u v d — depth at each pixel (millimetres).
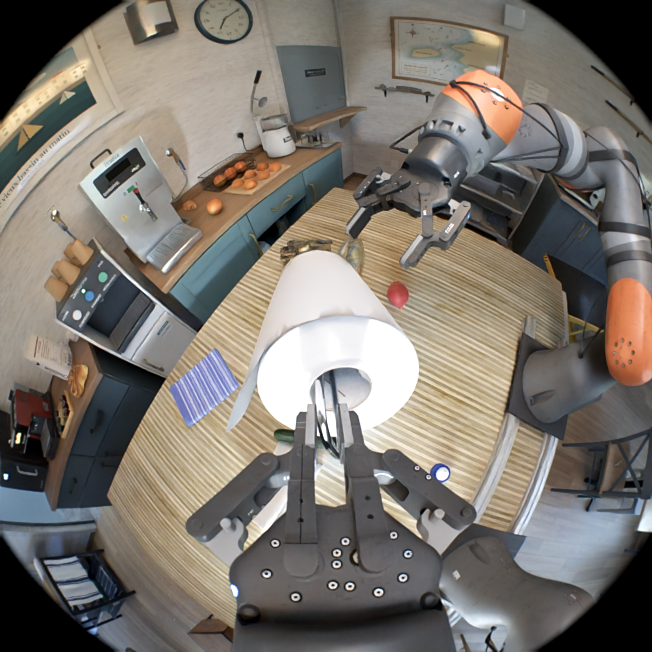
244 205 863
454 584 224
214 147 948
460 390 561
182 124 695
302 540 56
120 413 690
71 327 471
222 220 832
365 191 246
